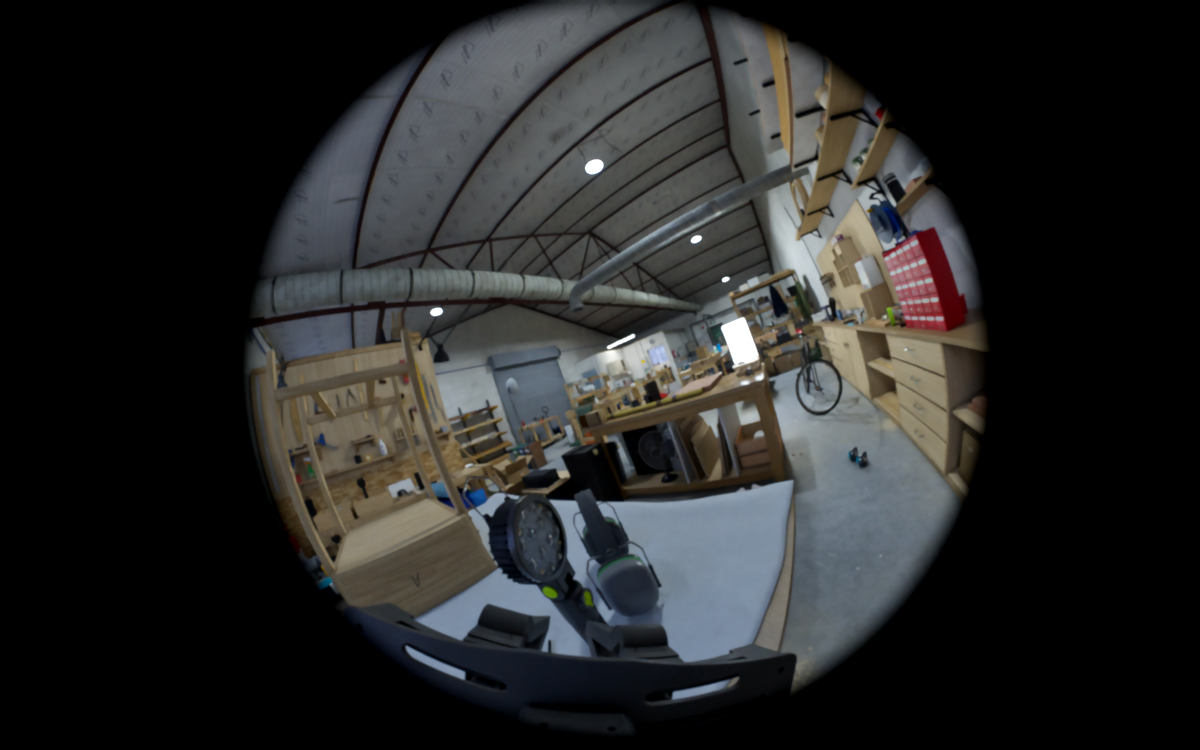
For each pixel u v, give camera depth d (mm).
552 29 802
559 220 5402
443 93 987
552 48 1037
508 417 8275
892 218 735
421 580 345
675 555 419
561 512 792
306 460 1128
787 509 397
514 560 174
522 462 3448
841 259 2047
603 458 2471
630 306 7530
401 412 772
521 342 9803
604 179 4444
